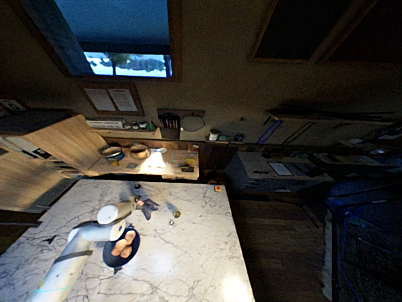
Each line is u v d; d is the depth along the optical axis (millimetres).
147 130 1353
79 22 1454
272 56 794
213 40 774
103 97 1143
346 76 913
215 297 697
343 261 1281
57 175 1670
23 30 775
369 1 608
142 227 991
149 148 1853
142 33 1644
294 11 630
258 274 1182
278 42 735
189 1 646
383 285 1143
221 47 802
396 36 690
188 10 672
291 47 752
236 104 1157
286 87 1002
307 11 628
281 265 1244
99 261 809
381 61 791
